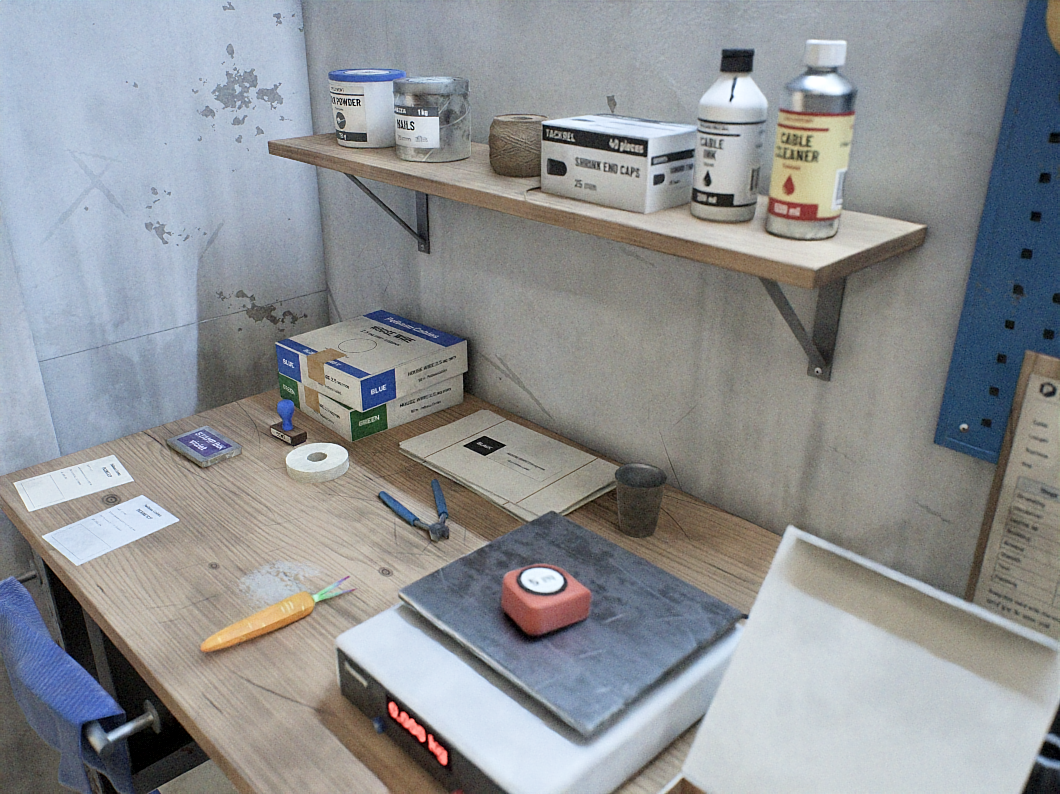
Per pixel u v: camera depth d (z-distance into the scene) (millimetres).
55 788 1746
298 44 1760
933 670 726
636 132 1045
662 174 1045
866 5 984
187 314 1769
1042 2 849
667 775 890
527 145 1210
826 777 749
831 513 1204
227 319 1832
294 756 910
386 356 1551
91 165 1564
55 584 1500
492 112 1447
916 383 1067
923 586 748
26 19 1432
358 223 1812
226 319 1830
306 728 944
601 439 1484
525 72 1372
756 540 1262
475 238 1566
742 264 909
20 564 1566
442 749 831
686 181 1081
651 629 923
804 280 865
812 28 1035
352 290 1900
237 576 1183
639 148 1025
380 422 1549
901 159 1005
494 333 1604
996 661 702
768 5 1064
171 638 1072
